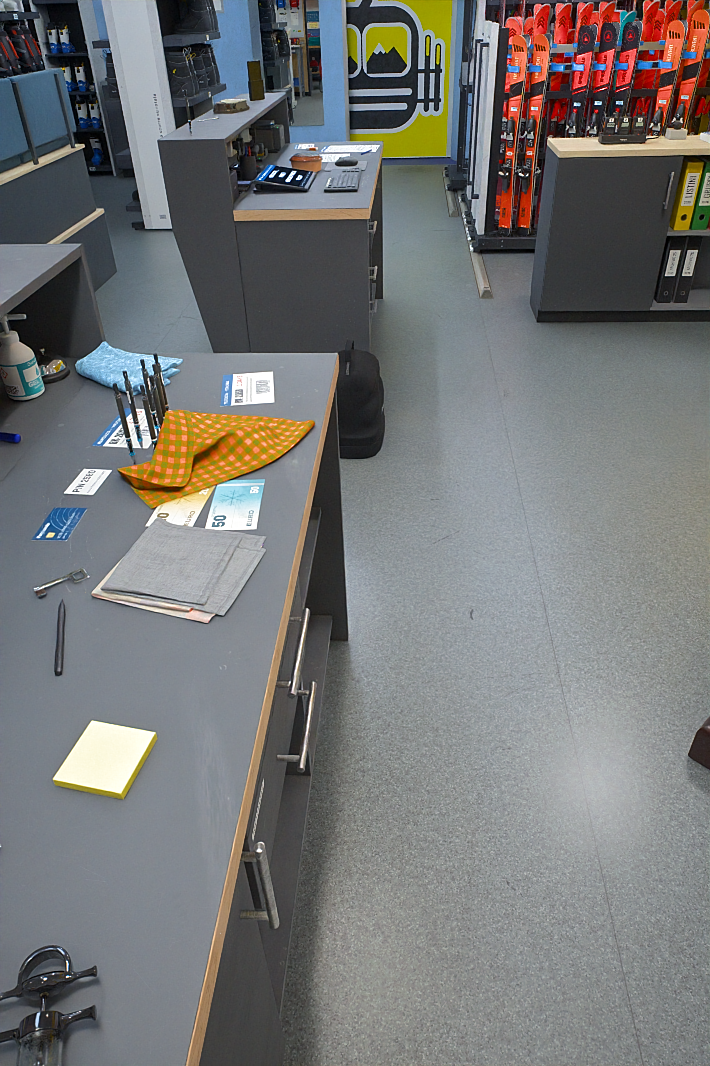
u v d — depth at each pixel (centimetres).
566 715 187.3
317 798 169.7
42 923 62.1
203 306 299.5
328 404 142.6
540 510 262.0
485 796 169.0
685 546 242.8
